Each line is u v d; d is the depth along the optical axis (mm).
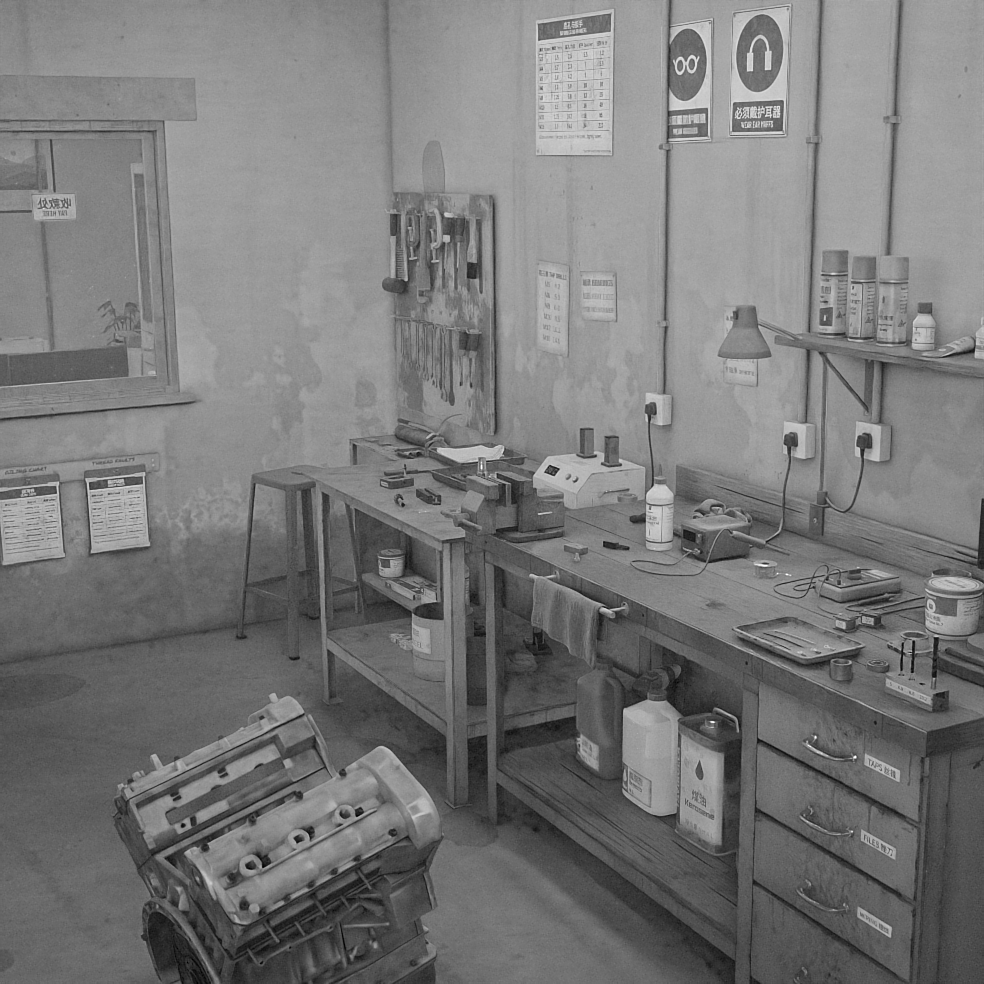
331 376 5894
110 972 3382
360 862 2848
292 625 5468
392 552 5949
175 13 5340
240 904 2701
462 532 4076
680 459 4324
